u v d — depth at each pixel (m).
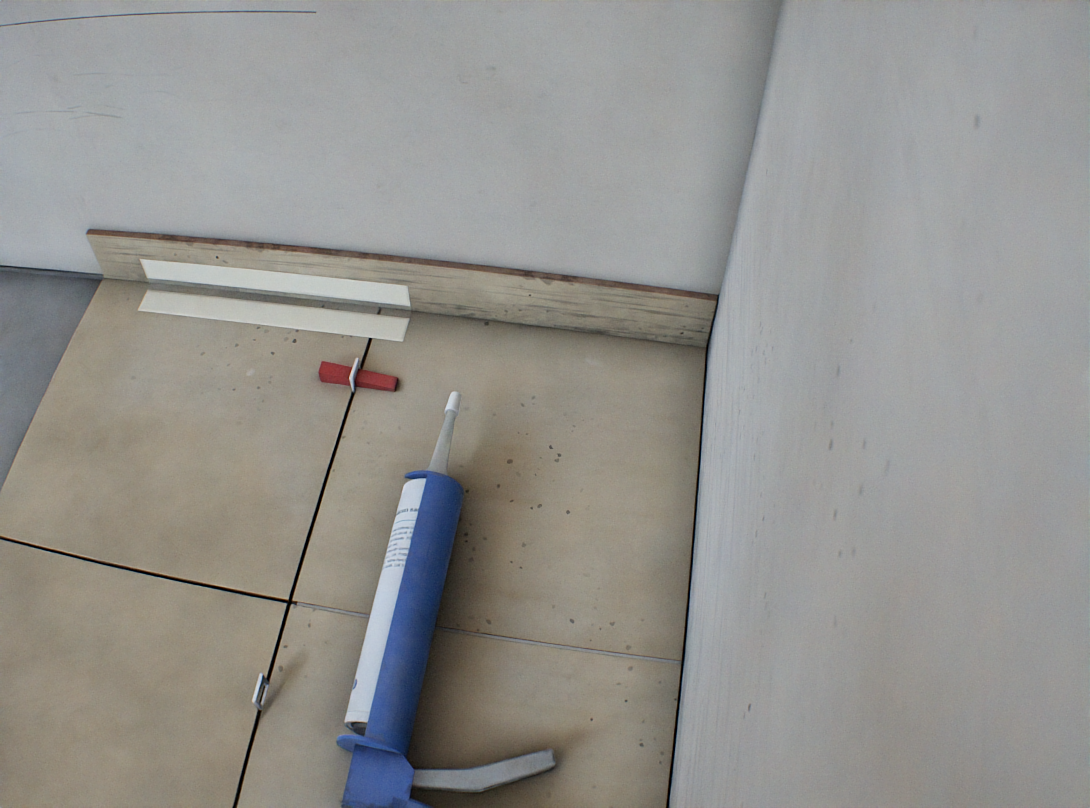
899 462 0.265
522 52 0.704
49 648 0.753
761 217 0.644
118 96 0.786
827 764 0.286
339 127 0.792
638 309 0.913
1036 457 0.171
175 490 0.848
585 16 0.669
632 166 0.782
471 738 0.726
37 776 0.685
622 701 0.744
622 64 0.700
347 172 0.834
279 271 0.945
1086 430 0.150
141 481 0.853
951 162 0.241
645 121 0.741
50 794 0.677
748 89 0.698
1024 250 0.186
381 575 0.763
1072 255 0.161
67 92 0.786
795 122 0.529
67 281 1.012
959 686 0.191
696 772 0.580
